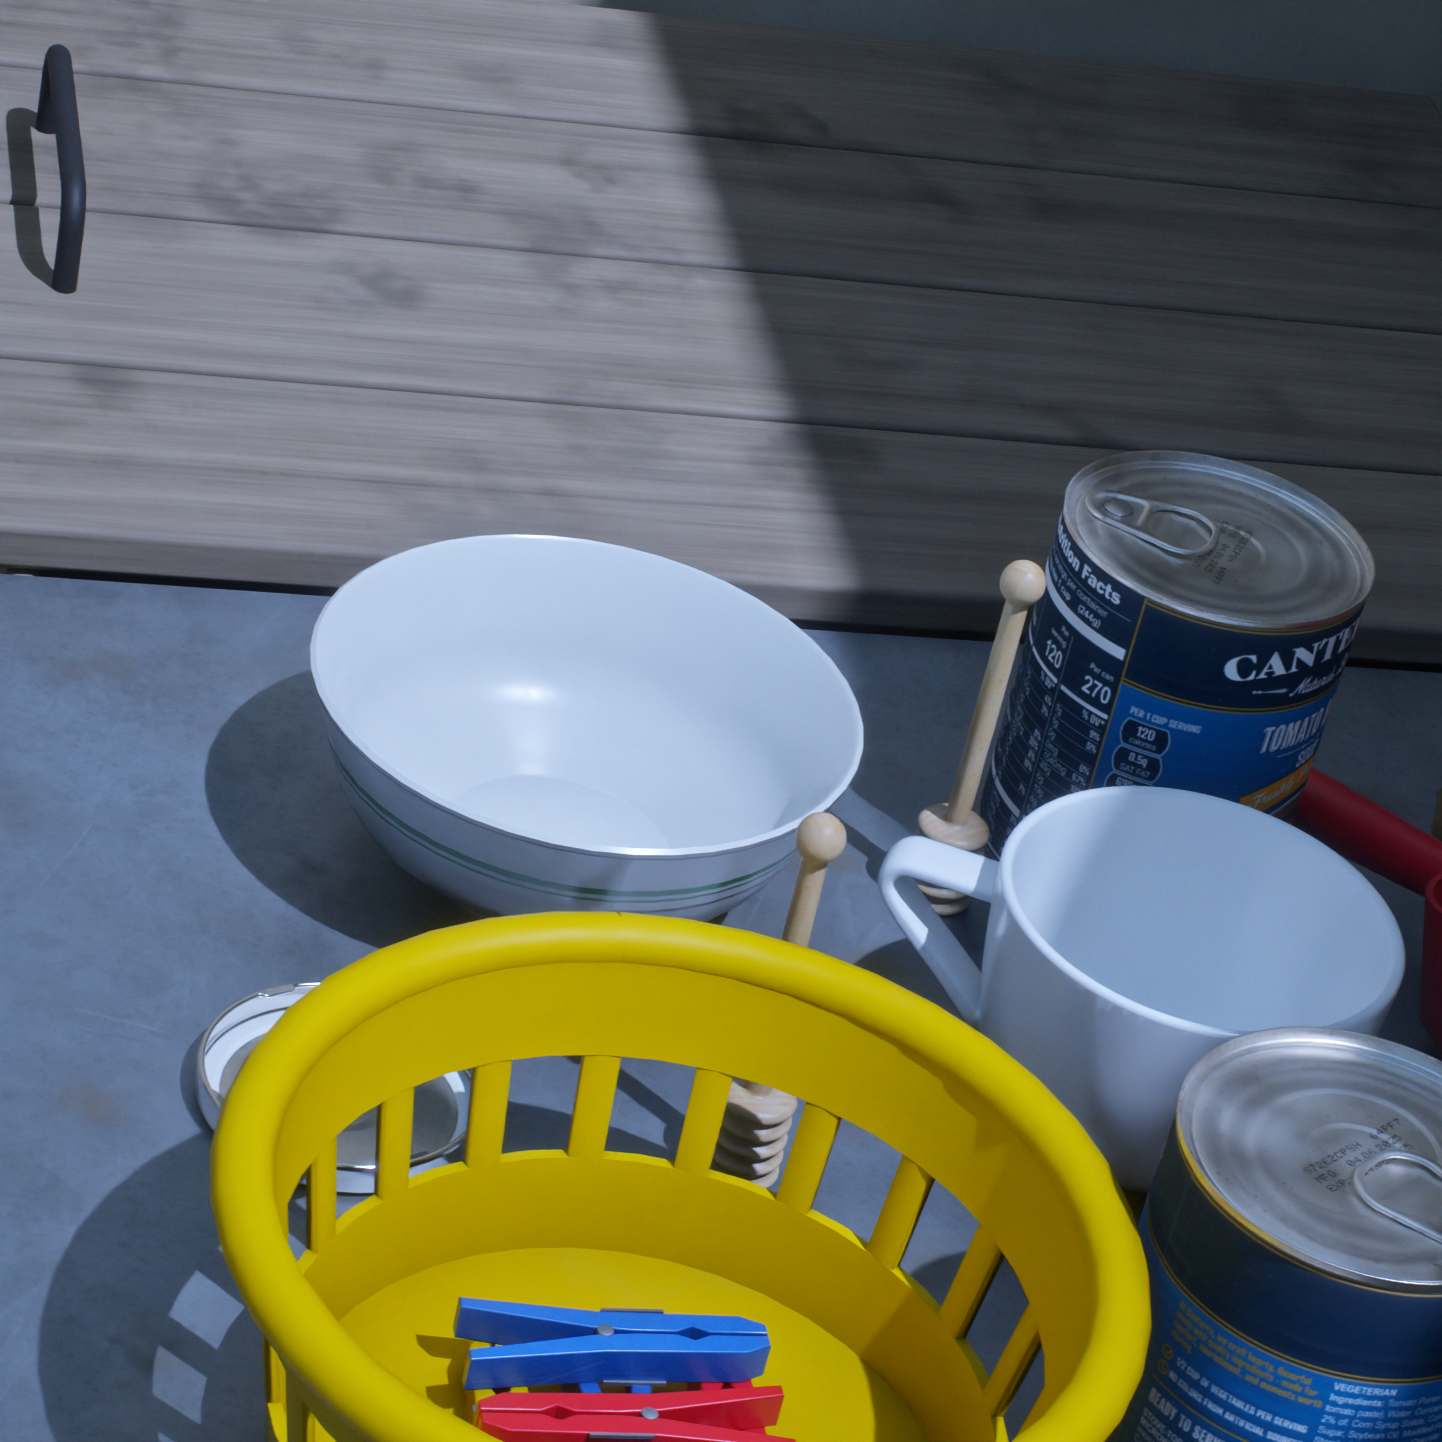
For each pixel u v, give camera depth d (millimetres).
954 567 1313
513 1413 943
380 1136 979
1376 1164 941
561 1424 943
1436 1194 935
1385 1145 948
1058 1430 875
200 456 1279
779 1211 1015
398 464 1298
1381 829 1200
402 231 1427
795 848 1113
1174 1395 941
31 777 1148
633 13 1610
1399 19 1736
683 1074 1097
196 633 1223
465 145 1489
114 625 1218
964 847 1165
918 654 1292
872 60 1618
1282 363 1474
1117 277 1504
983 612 1307
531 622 1192
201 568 1247
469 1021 982
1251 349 1478
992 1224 975
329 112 1489
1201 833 1120
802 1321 1019
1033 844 1096
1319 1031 973
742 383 1385
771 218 1489
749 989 996
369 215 1430
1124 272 1509
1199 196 1575
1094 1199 943
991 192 1542
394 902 1134
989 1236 976
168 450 1278
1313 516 1182
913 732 1255
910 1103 990
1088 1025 1041
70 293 1346
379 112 1497
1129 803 1113
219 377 1321
